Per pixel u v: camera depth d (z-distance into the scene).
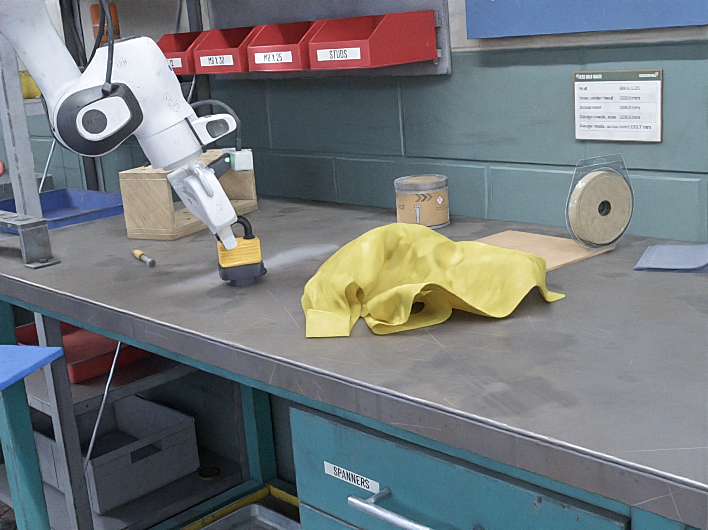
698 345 0.983
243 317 1.209
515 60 1.565
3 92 1.849
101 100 1.206
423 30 1.618
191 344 1.178
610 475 0.760
